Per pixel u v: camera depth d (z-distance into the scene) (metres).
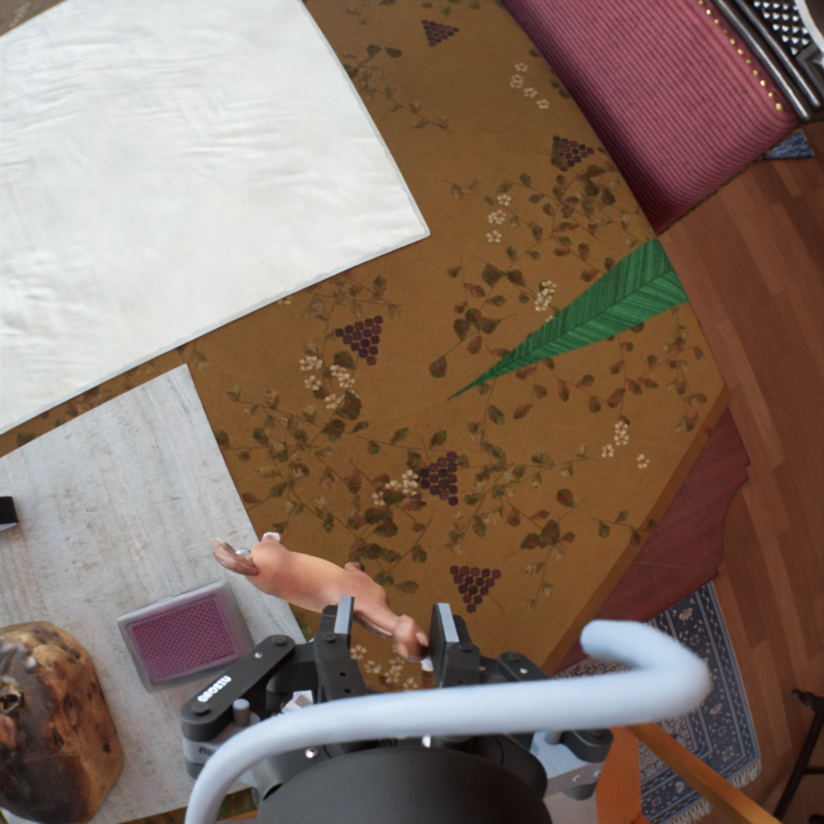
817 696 1.090
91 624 0.385
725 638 1.199
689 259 1.300
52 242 0.414
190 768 0.131
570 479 0.422
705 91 0.375
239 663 0.162
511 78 0.457
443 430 0.420
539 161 0.449
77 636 0.383
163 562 0.394
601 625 0.065
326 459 0.412
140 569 0.393
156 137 0.429
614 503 0.423
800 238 1.343
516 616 0.409
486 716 0.052
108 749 0.349
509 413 0.424
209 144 0.431
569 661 0.409
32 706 0.294
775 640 1.213
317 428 0.414
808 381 1.293
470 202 0.441
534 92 0.456
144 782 0.373
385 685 0.397
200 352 0.414
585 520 0.420
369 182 0.436
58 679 0.318
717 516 0.430
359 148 0.439
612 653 0.059
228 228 0.424
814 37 0.270
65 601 0.385
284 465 0.409
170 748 0.378
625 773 0.937
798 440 1.273
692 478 0.431
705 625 1.199
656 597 0.419
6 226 0.412
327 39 0.451
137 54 0.438
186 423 0.406
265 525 0.404
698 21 0.344
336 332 0.422
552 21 0.479
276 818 0.089
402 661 0.400
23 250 0.411
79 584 0.387
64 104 0.428
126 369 0.408
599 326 0.437
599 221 0.446
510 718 0.050
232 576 0.397
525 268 0.438
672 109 0.416
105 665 0.382
